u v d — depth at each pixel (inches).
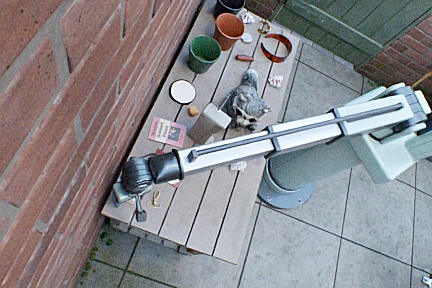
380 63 96.75
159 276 62.94
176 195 39.49
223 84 47.39
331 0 82.65
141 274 61.97
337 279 75.75
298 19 92.01
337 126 37.23
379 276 79.94
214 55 45.63
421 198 93.89
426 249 88.06
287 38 53.01
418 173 96.91
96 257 60.26
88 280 58.52
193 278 64.96
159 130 41.40
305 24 92.81
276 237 74.11
